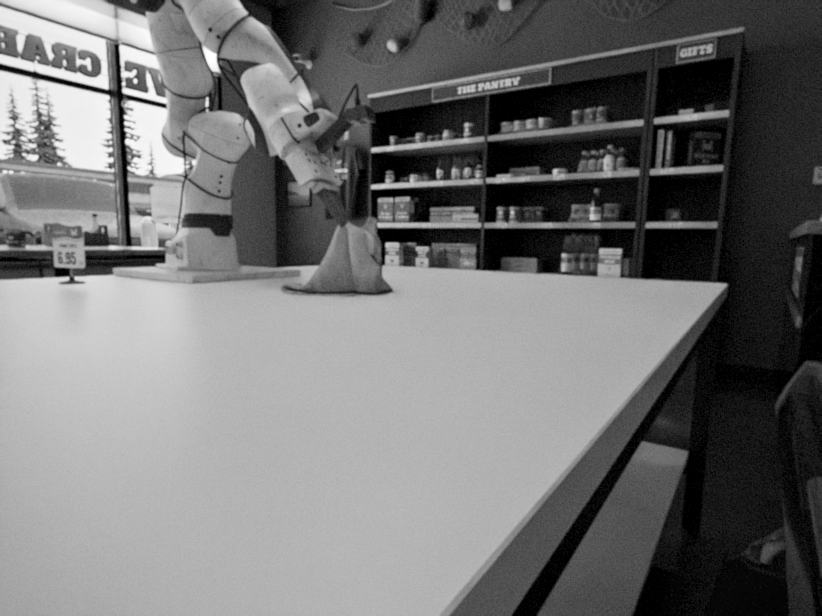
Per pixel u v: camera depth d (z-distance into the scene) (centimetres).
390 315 72.5
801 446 58.1
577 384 39.2
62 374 39.5
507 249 392.6
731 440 222.5
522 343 54.4
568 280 143.7
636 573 94.4
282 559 17.4
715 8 306.6
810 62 285.3
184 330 58.4
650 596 122.6
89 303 79.3
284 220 525.6
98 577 16.4
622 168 311.4
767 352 309.1
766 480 185.6
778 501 170.7
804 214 293.0
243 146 127.5
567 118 358.4
